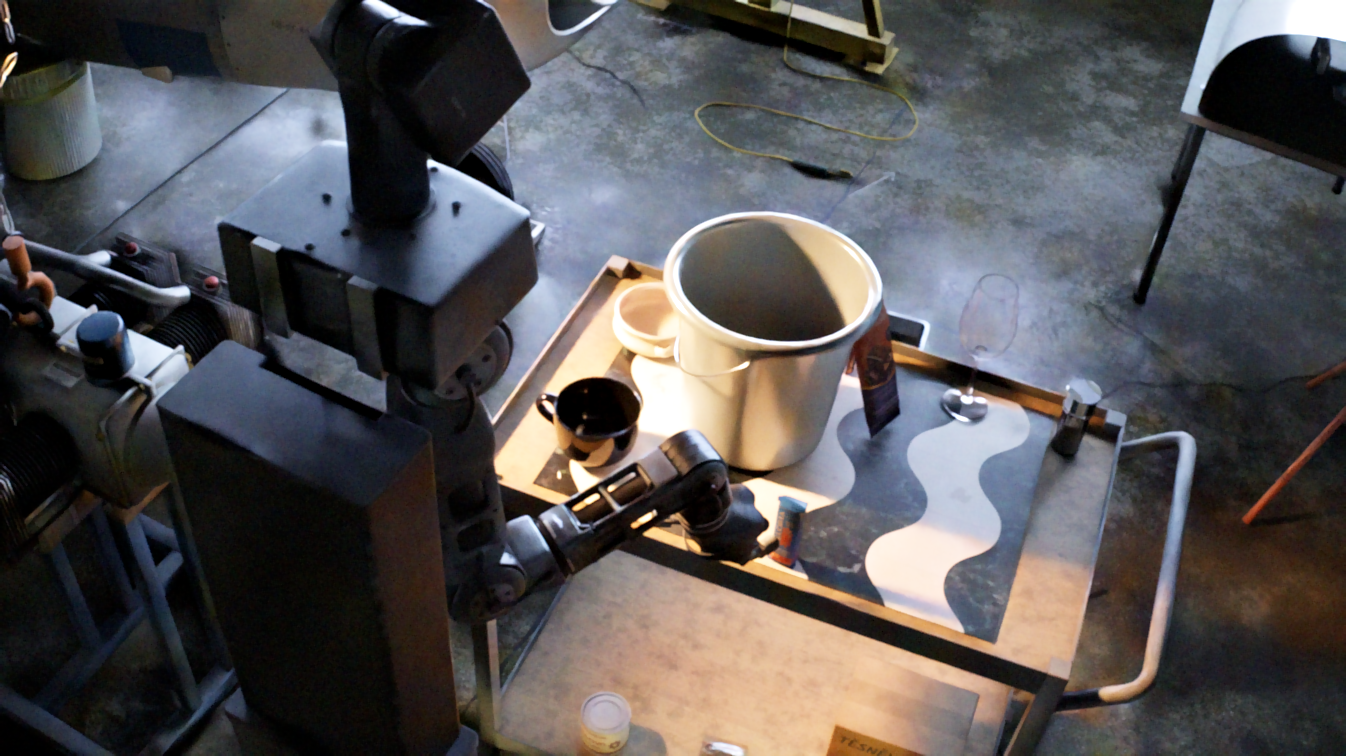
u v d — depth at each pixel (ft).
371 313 3.074
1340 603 9.186
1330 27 9.490
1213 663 8.744
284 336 3.302
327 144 3.469
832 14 15.122
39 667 8.054
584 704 7.338
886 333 6.189
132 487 6.204
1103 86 14.429
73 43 9.599
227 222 3.200
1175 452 10.242
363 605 3.324
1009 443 6.362
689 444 4.775
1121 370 10.918
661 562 5.801
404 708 3.657
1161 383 10.834
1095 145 13.489
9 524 5.843
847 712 7.278
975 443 6.347
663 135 12.989
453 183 3.373
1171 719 8.392
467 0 2.977
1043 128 13.644
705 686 7.771
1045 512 6.059
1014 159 13.155
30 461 5.935
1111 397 10.663
